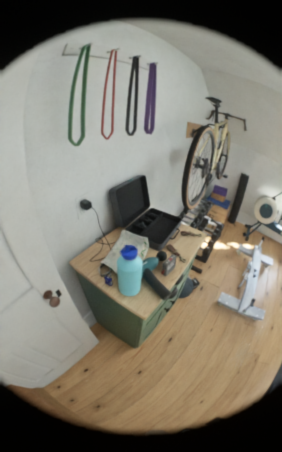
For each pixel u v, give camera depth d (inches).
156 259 30.97
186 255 34.81
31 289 18.34
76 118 21.48
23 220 14.90
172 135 47.68
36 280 18.75
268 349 35.05
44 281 20.12
